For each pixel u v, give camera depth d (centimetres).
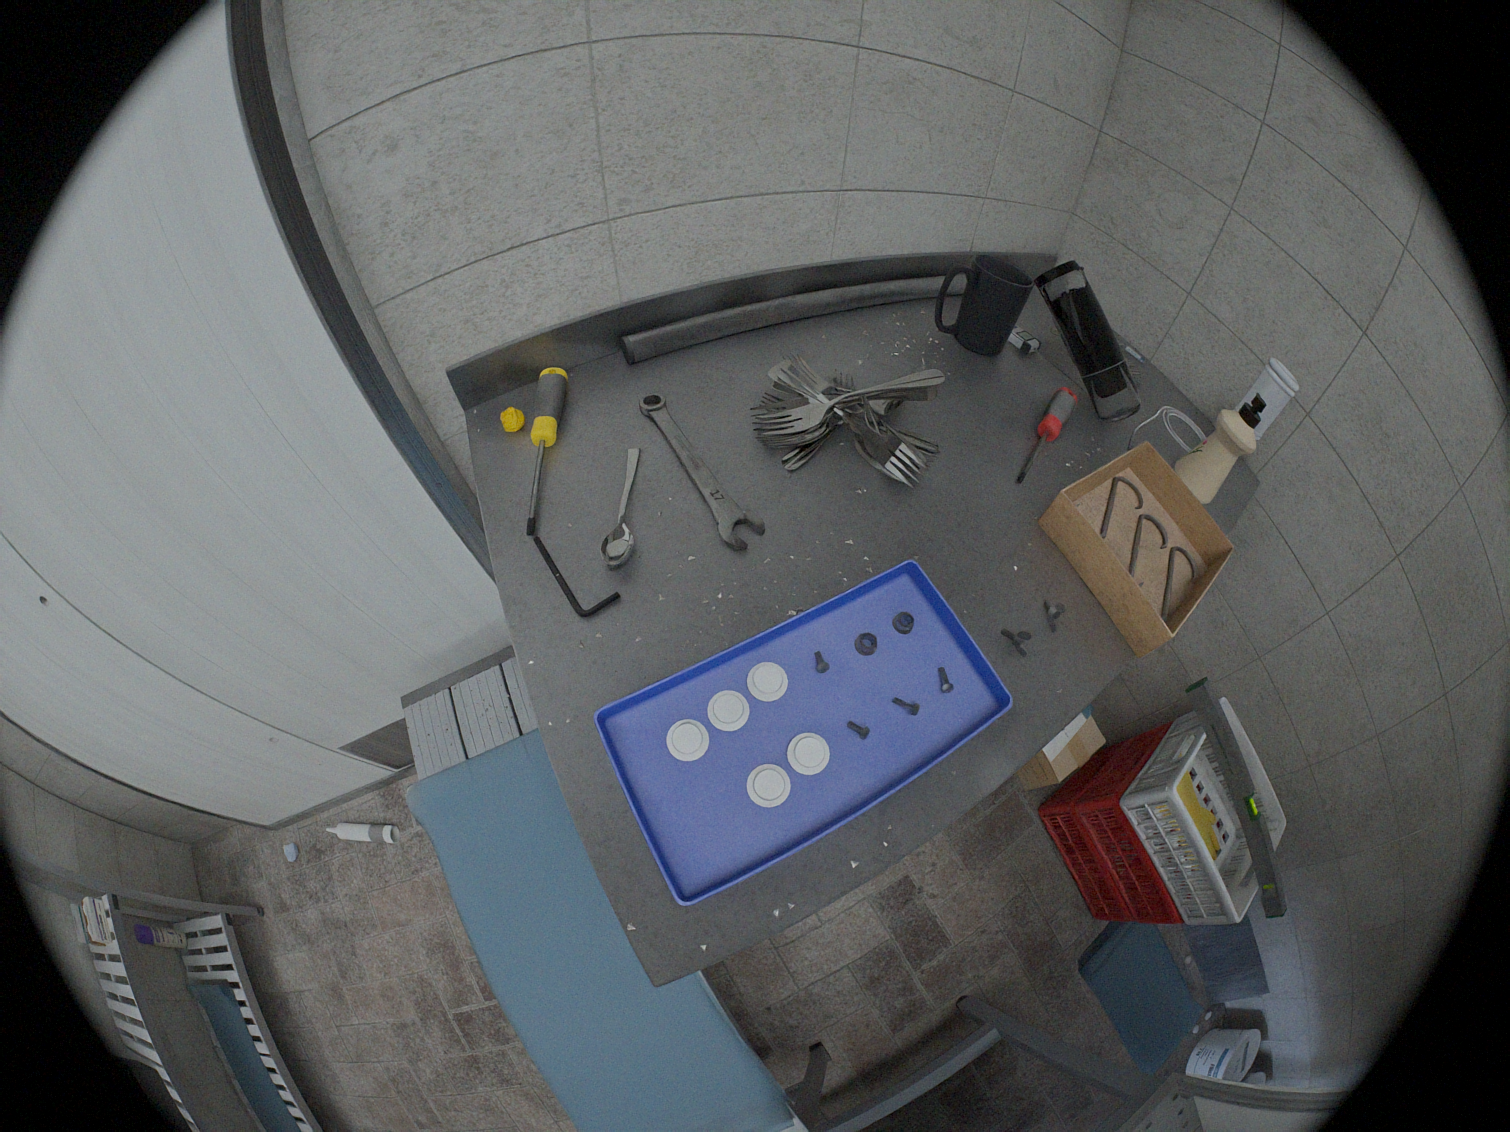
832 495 42.6
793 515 41.4
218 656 42.7
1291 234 25.2
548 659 34.3
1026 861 97.6
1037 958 84.0
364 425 38.0
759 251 52.0
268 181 14.4
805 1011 81.4
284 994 60.3
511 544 39.2
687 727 31.0
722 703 31.9
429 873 91.5
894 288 58.9
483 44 18.6
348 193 23.3
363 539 48.2
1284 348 37.8
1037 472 45.7
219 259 15.9
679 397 48.8
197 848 74.8
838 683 33.8
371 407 37.5
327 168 20.0
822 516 41.4
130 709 32.0
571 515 40.9
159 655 33.6
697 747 30.4
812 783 30.3
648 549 39.3
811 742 30.7
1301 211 20.6
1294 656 51.7
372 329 33.2
